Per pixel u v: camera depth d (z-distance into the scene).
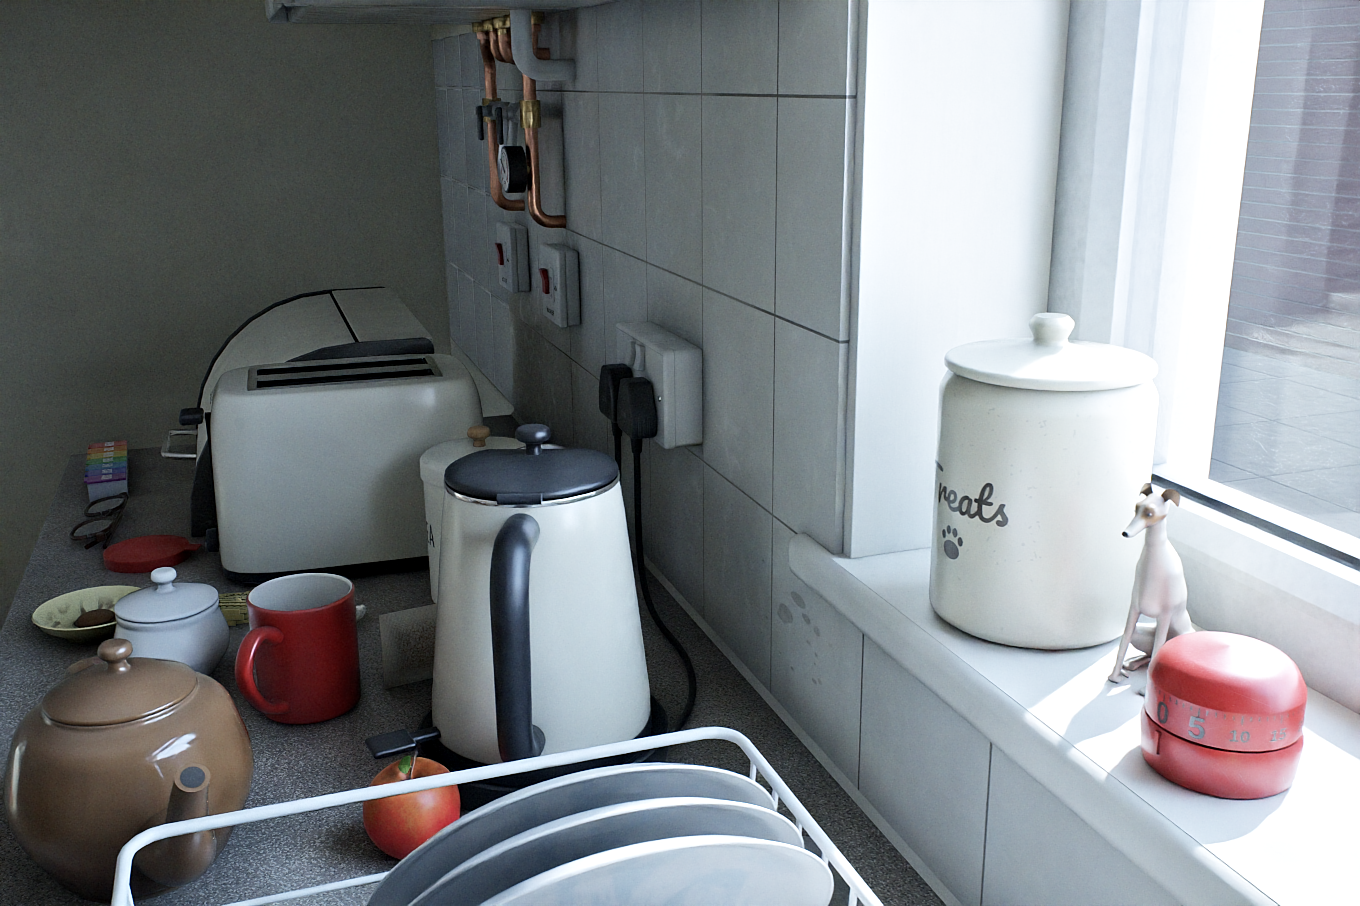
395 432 1.234
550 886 0.505
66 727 0.739
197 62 2.172
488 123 1.629
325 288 2.338
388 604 1.200
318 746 0.945
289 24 2.202
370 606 1.196
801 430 0.897
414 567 1.277
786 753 0.928
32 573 1.287
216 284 2.275
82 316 2.218
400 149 2.316
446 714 0.870
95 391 2.257
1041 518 0.691
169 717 0.755
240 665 0.923
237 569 1.236
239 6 2.170
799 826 0.635
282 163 2.258
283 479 1.214
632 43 1.169
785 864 0.548
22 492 2.263
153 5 2.128
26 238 2.159
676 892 0.555
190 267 2.254
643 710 0.896
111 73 2.135
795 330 0.889
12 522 2.271
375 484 1.240
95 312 2.223
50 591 1.240
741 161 0.951
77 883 0.749
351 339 1.424
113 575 1.279
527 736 0.781
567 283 1.433
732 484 1.040
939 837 0.766
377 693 1.026
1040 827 0.661
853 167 0.796
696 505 1.131
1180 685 0.571
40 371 2.220
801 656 0.939
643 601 1.200
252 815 0.636
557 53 1.428
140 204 2.201
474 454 0.889
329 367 1.323
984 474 0.701
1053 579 0.699
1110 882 0.609
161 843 0.711
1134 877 0.591
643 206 1.188
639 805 0.512
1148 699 0.594
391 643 1.024
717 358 1.043
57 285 2.193
